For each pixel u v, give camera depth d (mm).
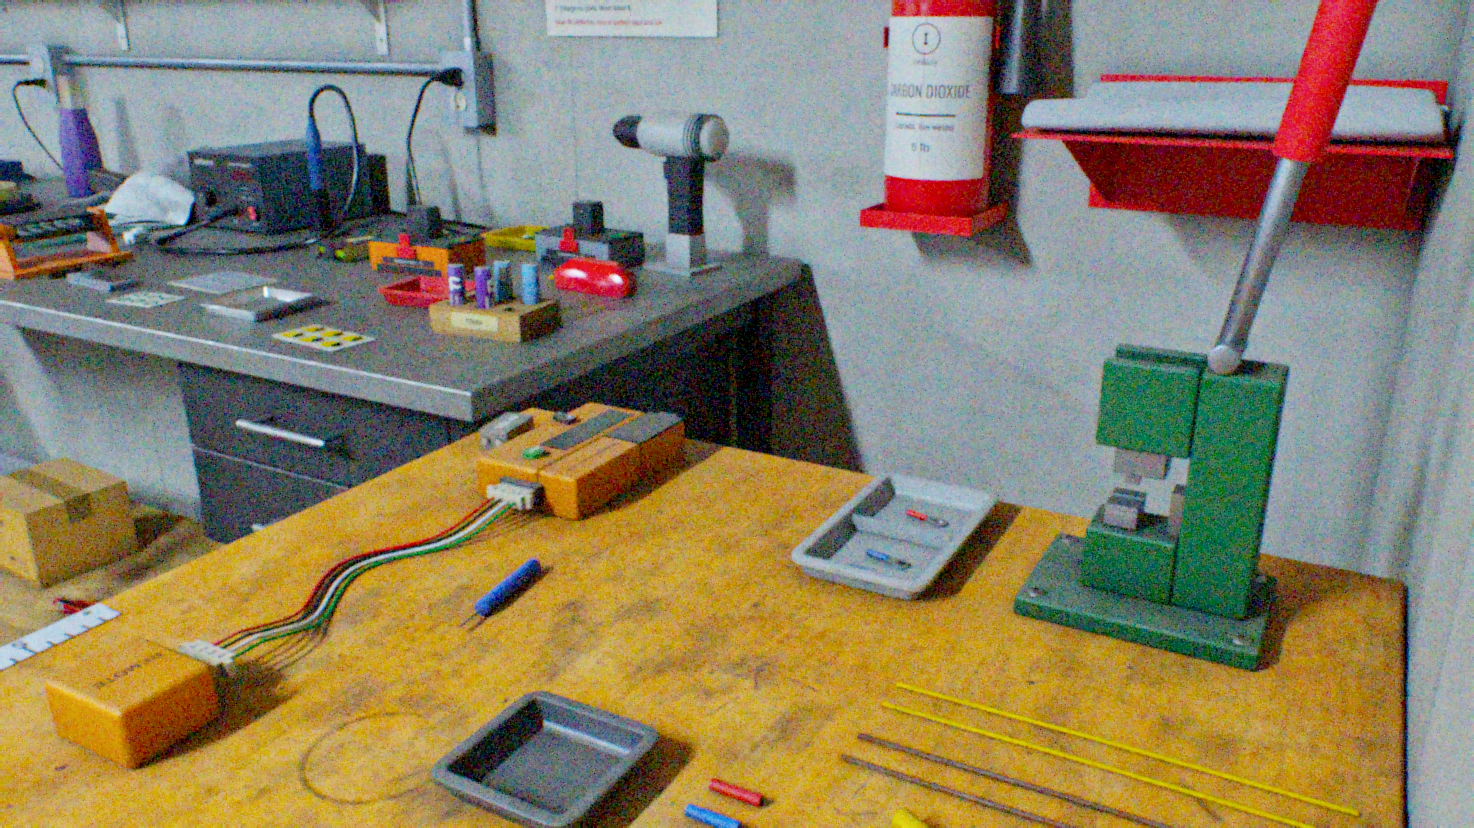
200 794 506
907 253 1562
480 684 589
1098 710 565
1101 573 654
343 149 1894
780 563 718
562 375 1165
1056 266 1467
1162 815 491
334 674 598
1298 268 1329
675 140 1471
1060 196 1439
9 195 2049
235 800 502
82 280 1471
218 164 1802
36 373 2750
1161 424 613
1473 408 519
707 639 631
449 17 1833
